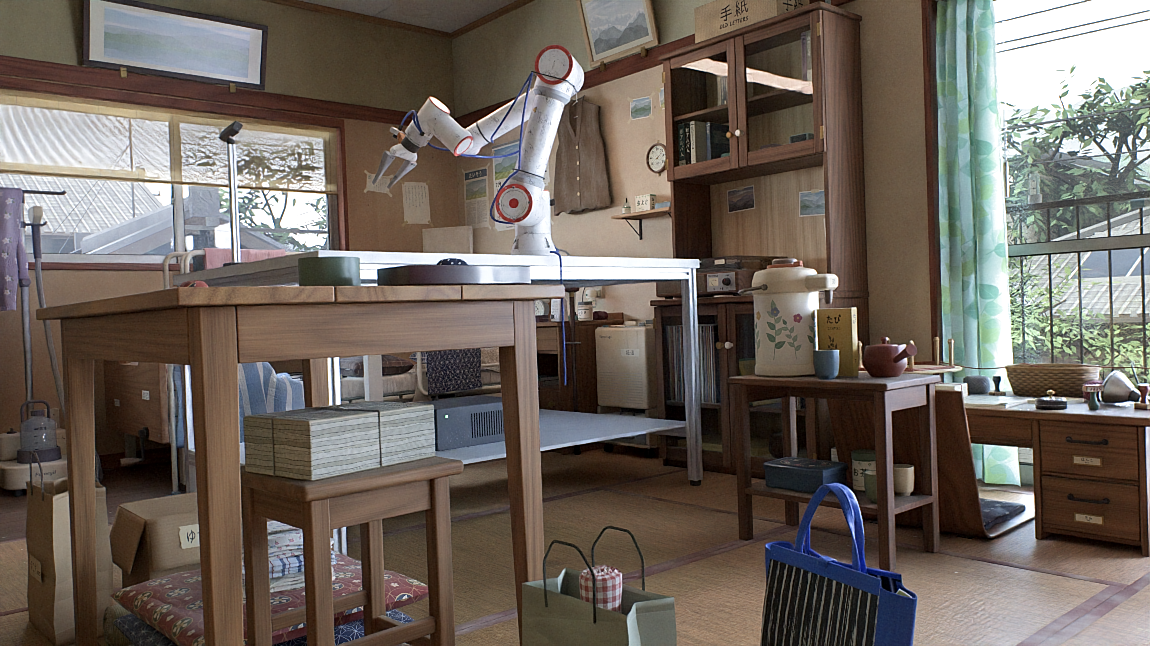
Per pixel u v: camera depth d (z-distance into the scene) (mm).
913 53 3208
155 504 2182
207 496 1098
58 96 4079
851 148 3284
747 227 3762
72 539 1711
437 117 2757
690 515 2795
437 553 1358
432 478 1335
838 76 3232
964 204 3089
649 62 4181
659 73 4165
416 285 1268
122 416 3912
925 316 3212
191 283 1618
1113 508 2226
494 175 5194
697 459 3261
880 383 2119
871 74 3337
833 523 2625
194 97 4448
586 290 4619
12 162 3978
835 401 2536
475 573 2250
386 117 5156
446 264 1339
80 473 1703
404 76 5262
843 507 1444
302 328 1179
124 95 4239
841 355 2346
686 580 2124
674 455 3637
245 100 4616
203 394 1096
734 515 2773
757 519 2709
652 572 2194
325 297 1165
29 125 4006
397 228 5219
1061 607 1843
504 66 5084
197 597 1562
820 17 3163
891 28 3269
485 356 4753
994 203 3054
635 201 4219
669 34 4107
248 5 4654
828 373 2251
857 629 1402
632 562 2293
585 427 3262
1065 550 2258
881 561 2143
